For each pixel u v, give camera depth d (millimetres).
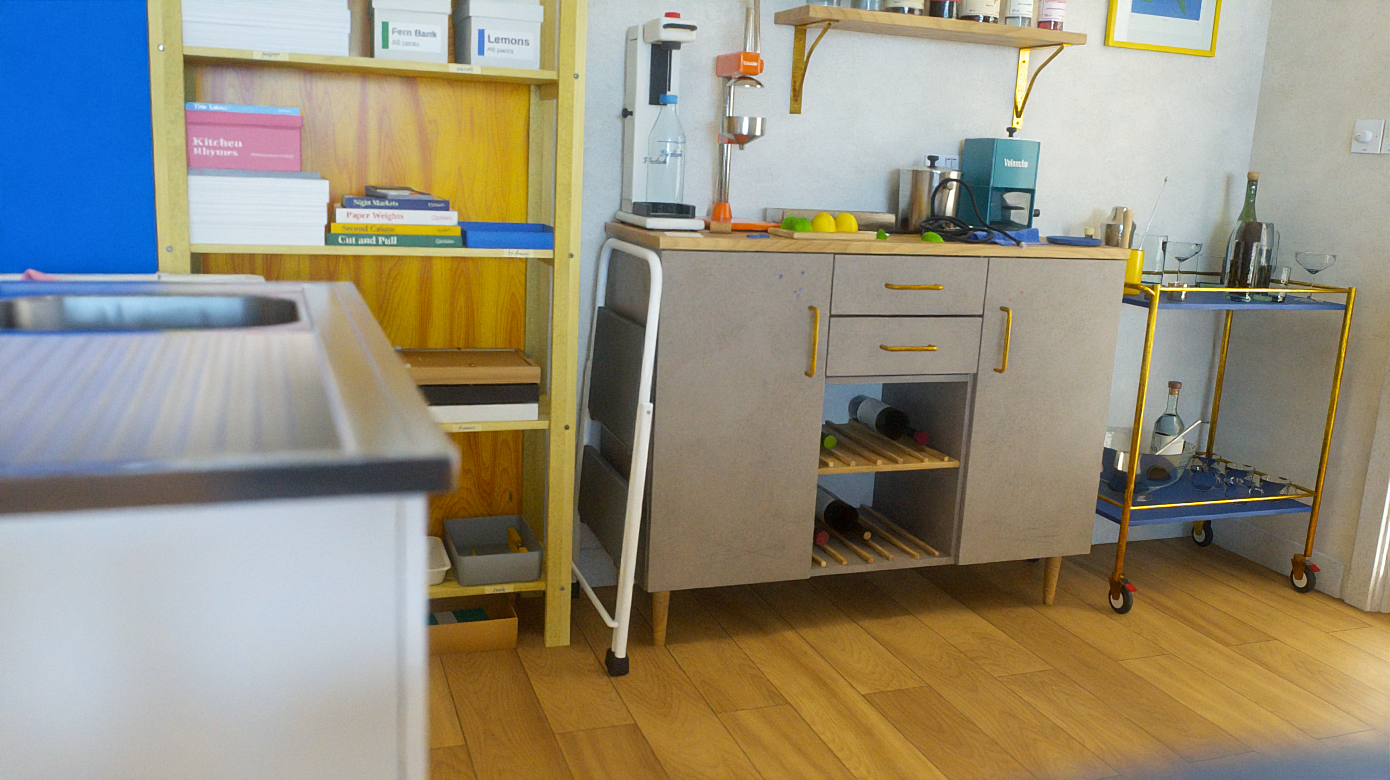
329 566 793
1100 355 2676
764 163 2755
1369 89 2884
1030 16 2750
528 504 2689
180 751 782
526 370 2368
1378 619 2868
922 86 2854
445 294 2539
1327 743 247
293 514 776
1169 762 236
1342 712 2349
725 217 2654
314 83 2355
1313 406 3072
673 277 2275
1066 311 2616
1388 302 2851
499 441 2653
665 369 2311
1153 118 3112
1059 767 2080
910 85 2842
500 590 2431
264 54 2056
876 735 2165
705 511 2410
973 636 2645
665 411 2330
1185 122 3151
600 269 2600
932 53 2844
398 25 2148
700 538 2419
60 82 1945
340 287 1645
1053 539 2745
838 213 2699
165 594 757
